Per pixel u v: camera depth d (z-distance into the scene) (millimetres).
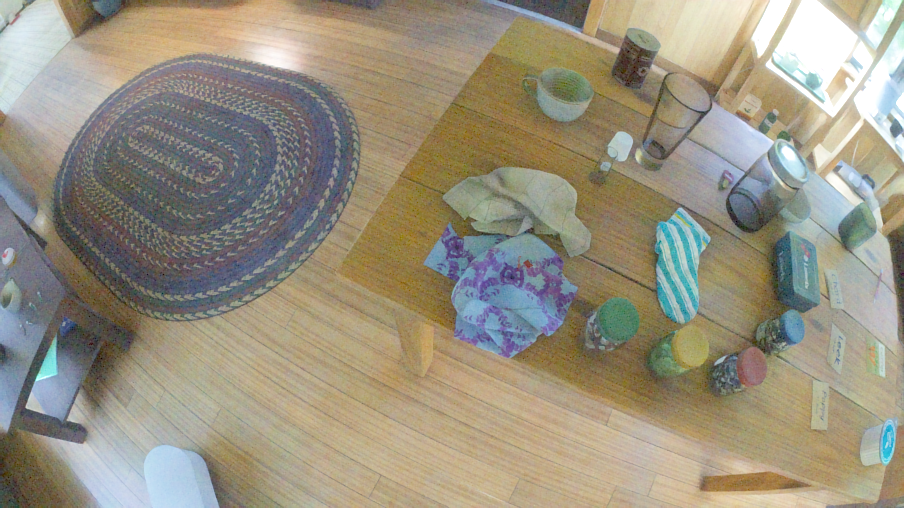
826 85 1295
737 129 751
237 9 2138
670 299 568
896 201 1386
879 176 1405
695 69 1835
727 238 625
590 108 736
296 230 1445
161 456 942
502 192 624
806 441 465
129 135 1669
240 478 1090
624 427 1185
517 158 674
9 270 887
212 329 1289
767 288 586
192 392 1194
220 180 1538
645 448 1153
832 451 448
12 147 1729
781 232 638
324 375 1244
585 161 678
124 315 1291
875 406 471
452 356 1281
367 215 1483
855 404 481
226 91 1768
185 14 2175
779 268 591
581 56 809
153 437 1114
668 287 576
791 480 676
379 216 622
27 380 756
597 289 580
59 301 857
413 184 647
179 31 2075
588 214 633
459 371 1262
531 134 699
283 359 1260
